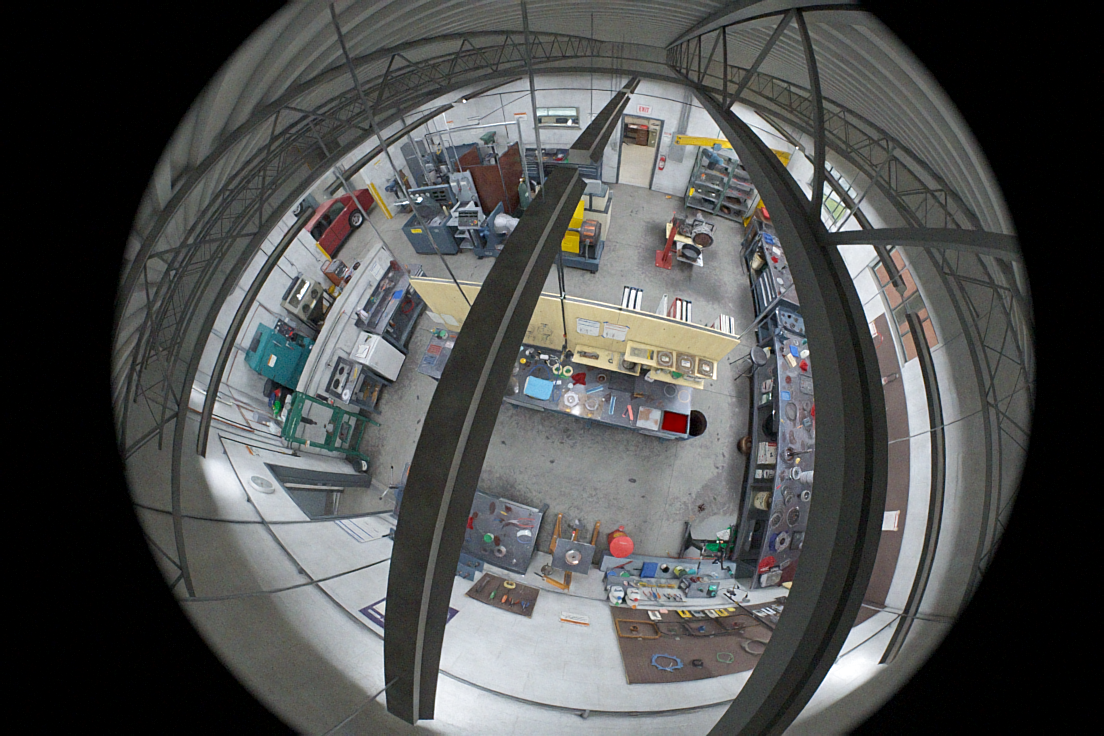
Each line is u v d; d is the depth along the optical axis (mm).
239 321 878
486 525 2461
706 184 4914
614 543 2771
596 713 446
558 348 3117
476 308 690
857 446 107
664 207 5725
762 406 3386
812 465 2510
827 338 147
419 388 4017
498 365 681
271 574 433
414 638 334
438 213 4661
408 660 292
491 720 328
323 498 2859
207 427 553
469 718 304
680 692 577
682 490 3331
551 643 1107
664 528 3129
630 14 423
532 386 3031
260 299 2766
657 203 5792
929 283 900
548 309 2364
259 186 1693
